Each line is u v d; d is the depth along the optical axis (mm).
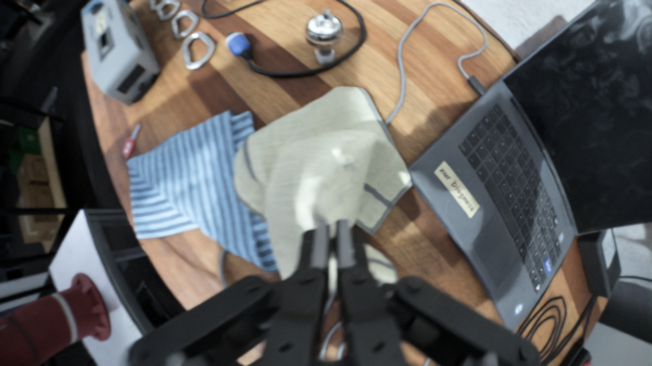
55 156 829
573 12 142
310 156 162
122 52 160
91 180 1012
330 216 109
